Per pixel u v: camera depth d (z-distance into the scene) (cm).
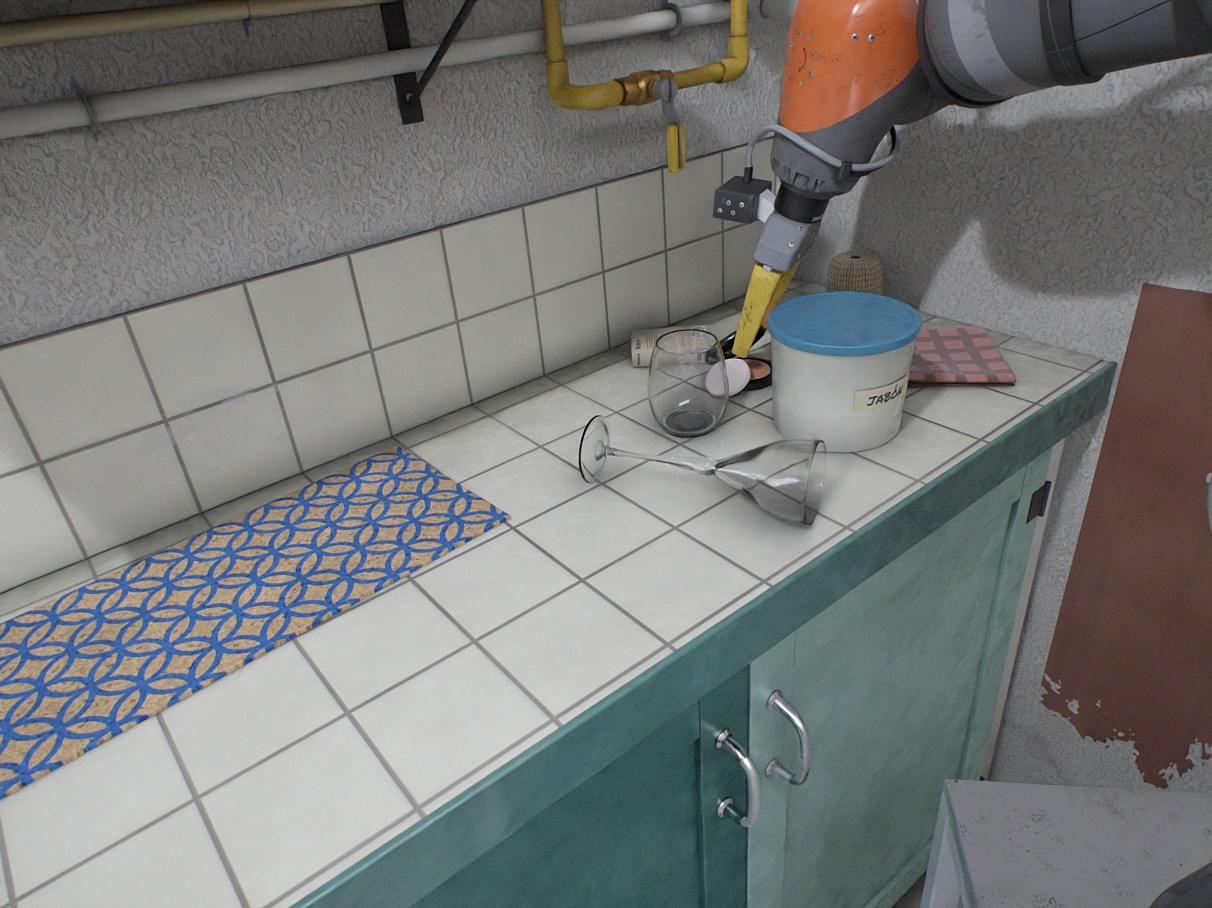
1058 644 122.3
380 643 69.1
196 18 71.6
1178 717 112.0
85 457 79.6
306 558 79.4
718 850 84.6
